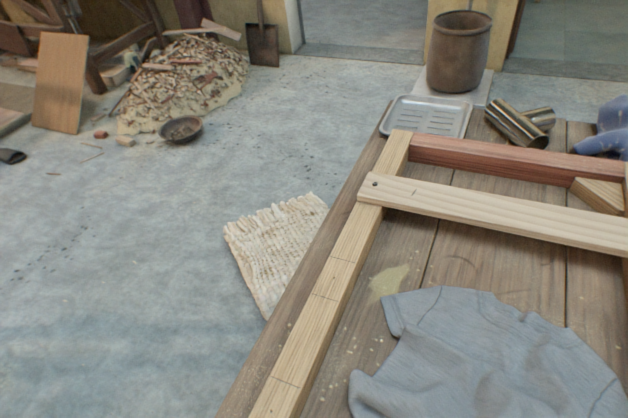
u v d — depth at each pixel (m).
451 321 0.558
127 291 1.604
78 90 2.498
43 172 2.267
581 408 0.439
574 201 0.705
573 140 0.824
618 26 2.838
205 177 2.082
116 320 1.511
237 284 1.573
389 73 2.687
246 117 2.469
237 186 2.003
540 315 0.560
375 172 0.723
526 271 0.613
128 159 2.273
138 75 2.566
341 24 3.397
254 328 1.428
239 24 3.059
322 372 0.534
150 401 1.280
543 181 0.738
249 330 1.424
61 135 2.544
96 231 1.873
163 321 1.487
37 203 2.070
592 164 0.702
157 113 2.439
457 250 0.655
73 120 2.520
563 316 0.555
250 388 0.528
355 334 0.568
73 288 1.643
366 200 0.686
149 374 1.345
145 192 2.044
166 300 1.553
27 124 2.695
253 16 2.964
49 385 1.353
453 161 0.786
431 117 0.933
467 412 0.459
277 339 0.575
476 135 0.870
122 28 3.559
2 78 3.311
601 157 0.770
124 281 1.642
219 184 2.029
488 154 0.750
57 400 1.313
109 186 2.111
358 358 0.542
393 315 0.579
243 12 2.974
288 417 0.456
